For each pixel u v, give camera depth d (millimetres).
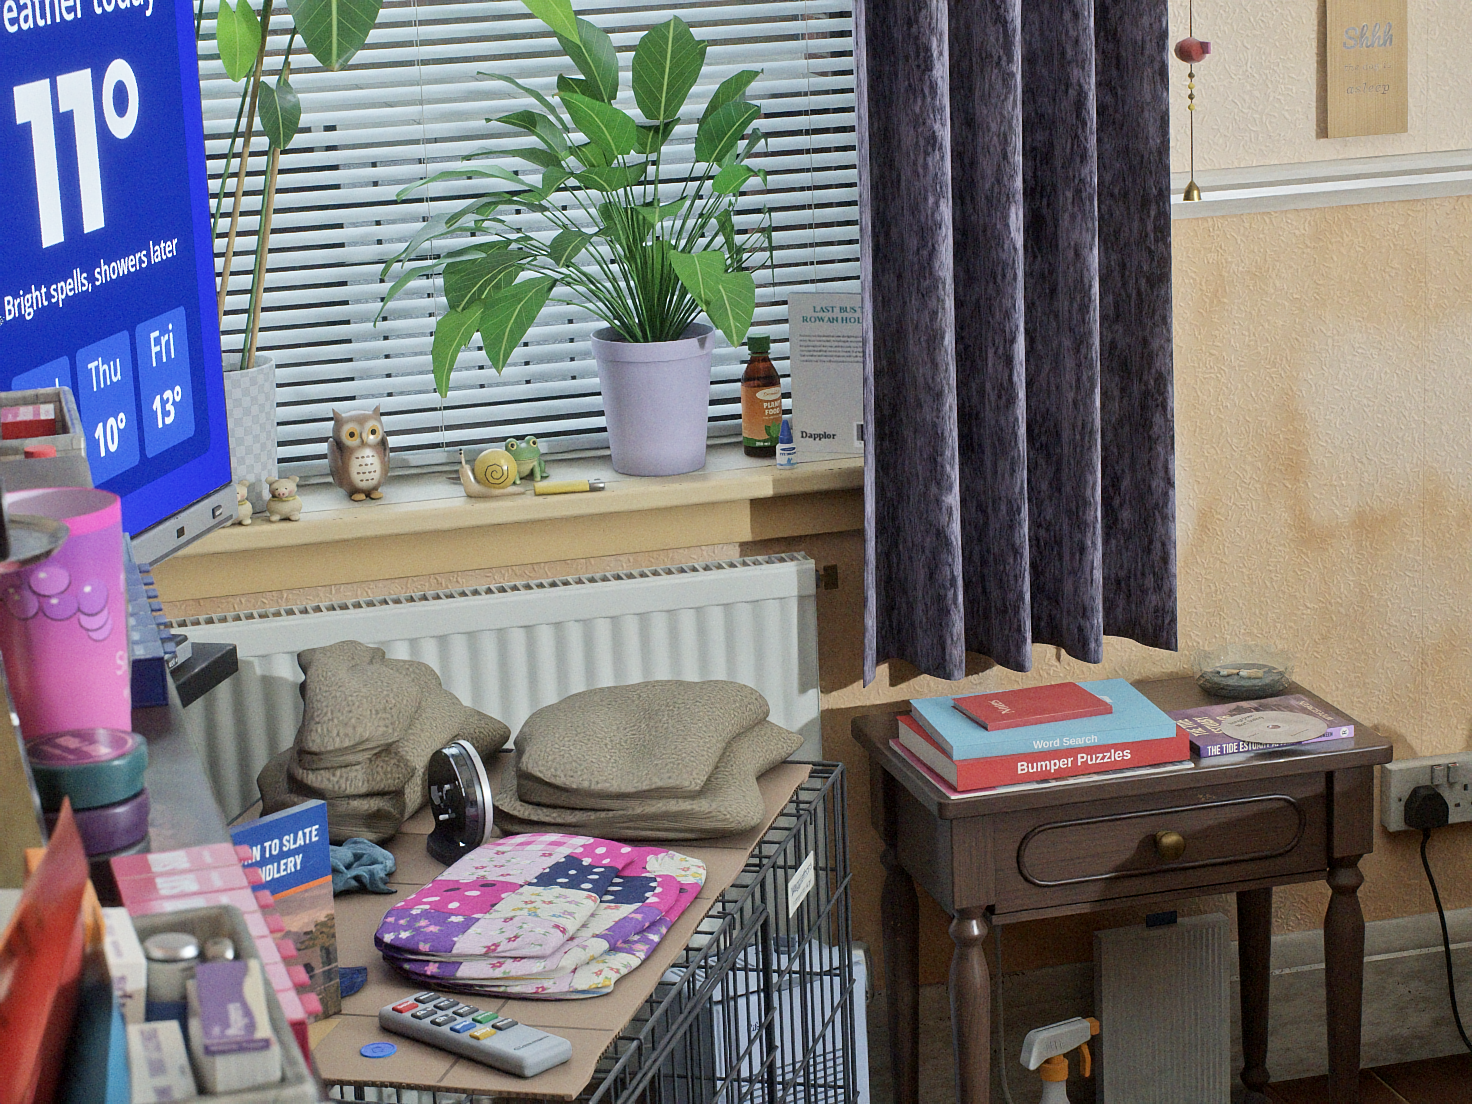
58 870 1094
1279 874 3727
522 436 3947
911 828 3796
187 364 3422
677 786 3205
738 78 3680
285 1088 1077
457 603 3700
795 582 3798
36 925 1080
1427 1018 4216
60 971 1062
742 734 3374
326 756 3219
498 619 3714
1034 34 3722
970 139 3707
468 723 3424
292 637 3657
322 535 3671
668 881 3045
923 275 3665
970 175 3719
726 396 3943
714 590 3774
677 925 2996
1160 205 3720
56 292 3134
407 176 3784
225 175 3669
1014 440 3717
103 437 3237
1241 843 3705
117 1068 1073
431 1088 2666
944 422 3691
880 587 3836
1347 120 3913
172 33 3369
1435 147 3970
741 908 3085
